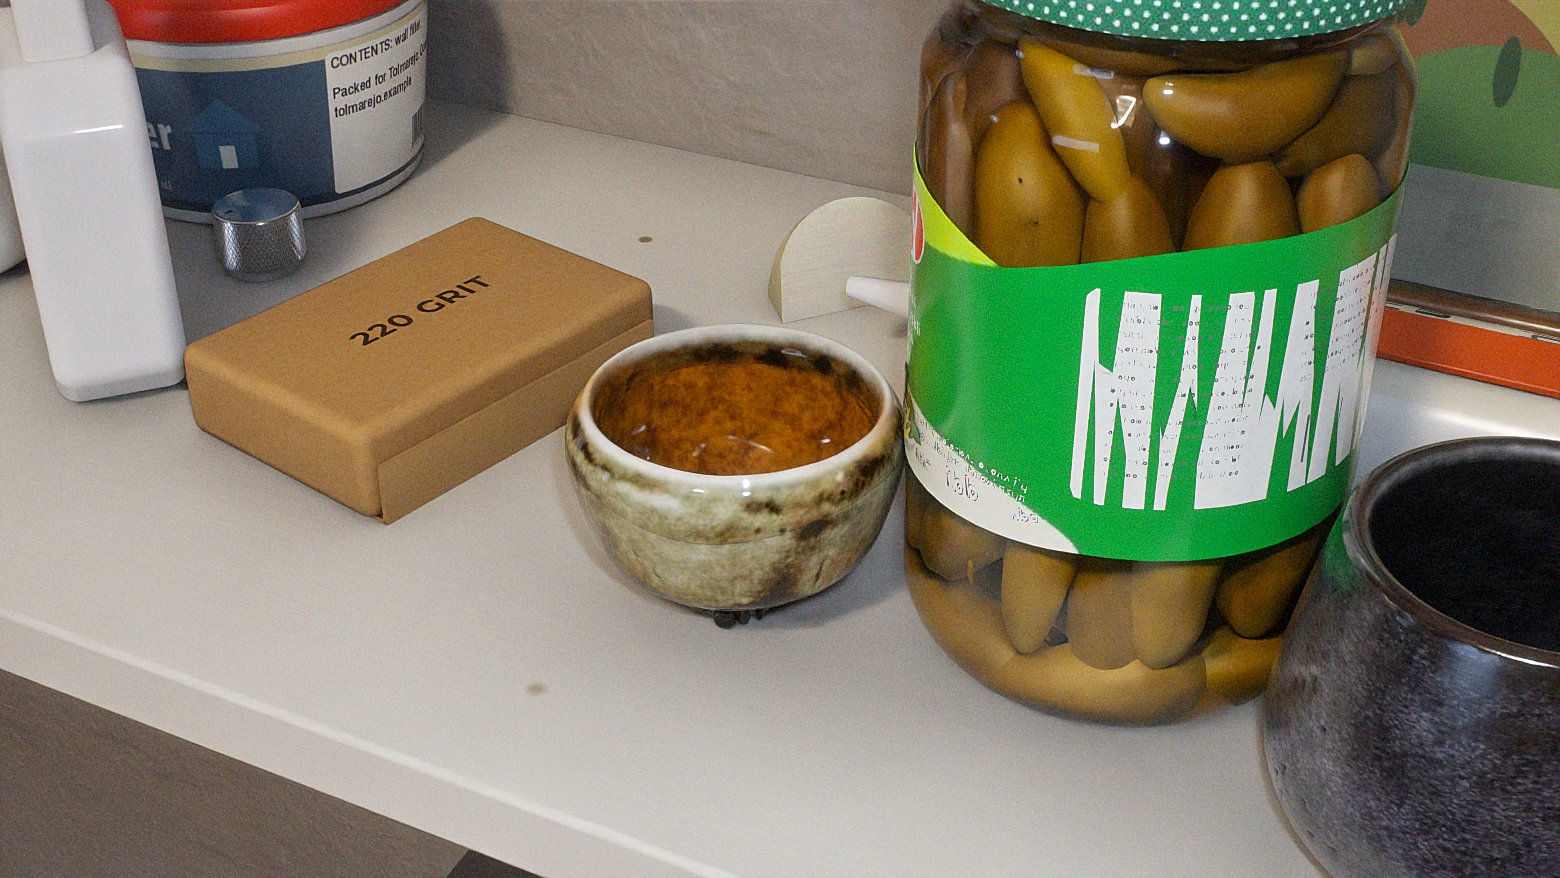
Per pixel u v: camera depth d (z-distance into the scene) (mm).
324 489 467
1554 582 380
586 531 461
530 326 492
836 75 613
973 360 359
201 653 423
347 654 422
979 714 404
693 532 390
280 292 565
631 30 641
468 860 666
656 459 444
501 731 400
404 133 617
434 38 680
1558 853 318
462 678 415
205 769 956
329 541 458
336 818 925
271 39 567
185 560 452
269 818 951
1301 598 357
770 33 617
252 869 979
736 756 394
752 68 626
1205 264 331
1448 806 322
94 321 489
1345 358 354
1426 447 361
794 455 447
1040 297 343
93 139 467
